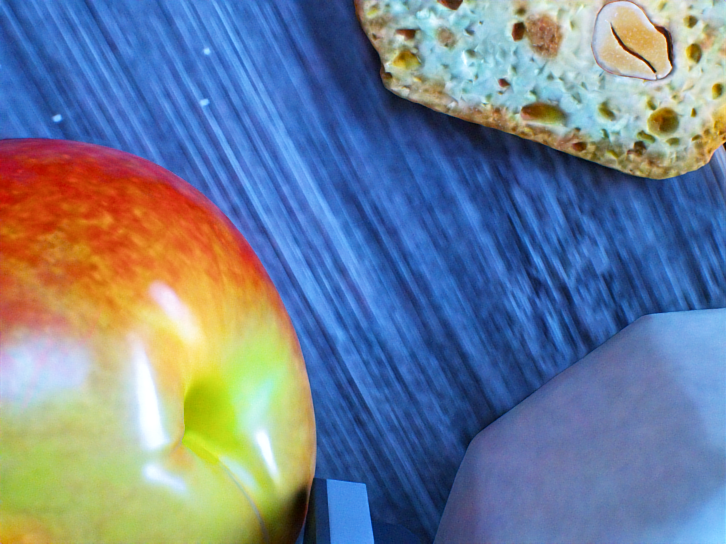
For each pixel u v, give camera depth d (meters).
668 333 0.251
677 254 0.275
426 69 0.253
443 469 0.284
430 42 0.251
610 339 0.275
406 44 0.251
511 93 0.256
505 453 0.257
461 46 0.252
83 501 0.194
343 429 0.279
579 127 0.260
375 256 0.268
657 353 0.246
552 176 0.267
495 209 0.268
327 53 0.255
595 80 0.257
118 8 0.248
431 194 0.265
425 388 0.278
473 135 0.263
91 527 0.195
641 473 0.222
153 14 0.249
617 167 0.263
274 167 0.260
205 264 0.210
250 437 0.215
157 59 0.252
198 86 0.254
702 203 0.272
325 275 0.268
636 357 0.250
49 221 0.203
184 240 0.210
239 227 0.263
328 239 0.266
